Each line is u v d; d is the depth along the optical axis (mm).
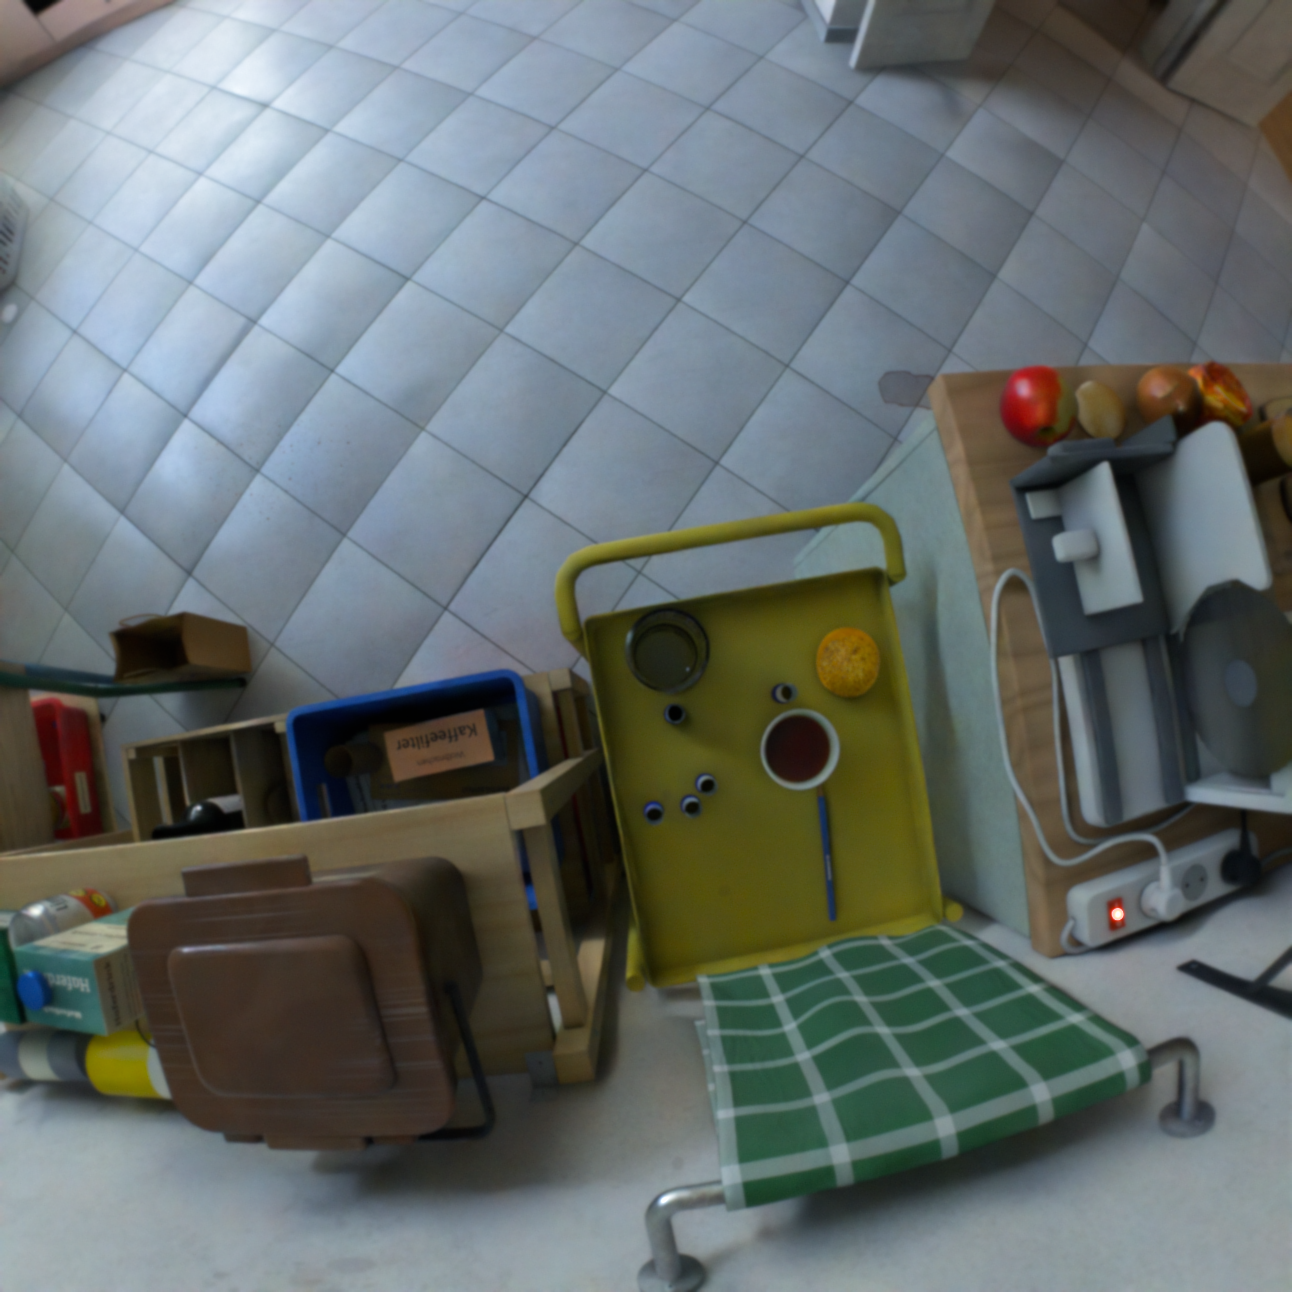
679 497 1580
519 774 1018
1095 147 1661
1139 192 1648
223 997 399
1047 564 600
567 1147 490
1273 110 1693
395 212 1652
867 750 800
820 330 1609
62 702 1108
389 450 1598
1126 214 1640
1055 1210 297
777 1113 379
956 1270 278
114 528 1596
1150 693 608
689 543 762
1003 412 633
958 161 1652
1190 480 530
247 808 971
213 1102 398
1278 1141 266
